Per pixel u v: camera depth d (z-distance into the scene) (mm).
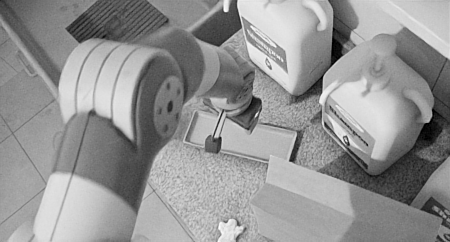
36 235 340
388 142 780
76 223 333
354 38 972
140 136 349
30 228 346
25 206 2132
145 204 2019
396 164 946
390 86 750
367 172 942
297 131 1013
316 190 746
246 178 999
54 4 1750
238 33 1131
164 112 364
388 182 937
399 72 760
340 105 823
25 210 2124
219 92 542
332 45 1024
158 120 357
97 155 338
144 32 1603
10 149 2257
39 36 1708
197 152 1043
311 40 878
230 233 950
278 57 936
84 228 334
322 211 742
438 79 828
